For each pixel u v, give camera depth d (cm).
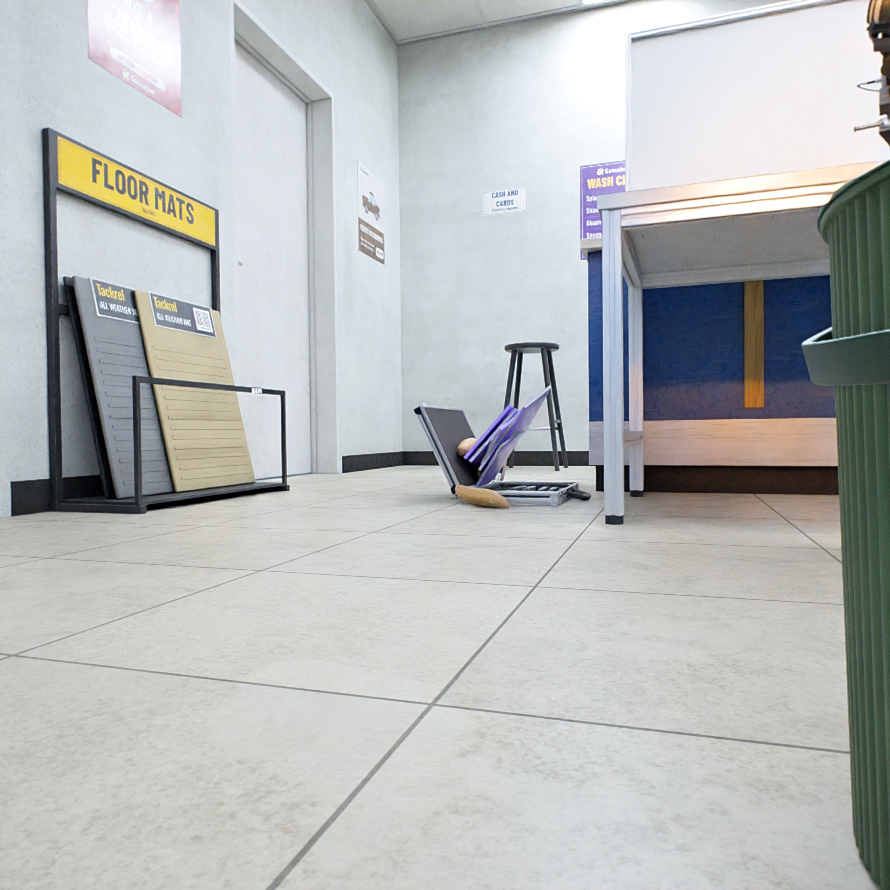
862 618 34.1
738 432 241.2
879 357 29.7
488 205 464.5
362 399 425.1
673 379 247.7
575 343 448.9
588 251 255.2
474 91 466.0
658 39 236.0
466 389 472.1
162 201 254.2
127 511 201.8
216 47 289.8
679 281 230.4
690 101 233.1
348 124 408.4
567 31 446.2
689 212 159.7
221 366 270.2
